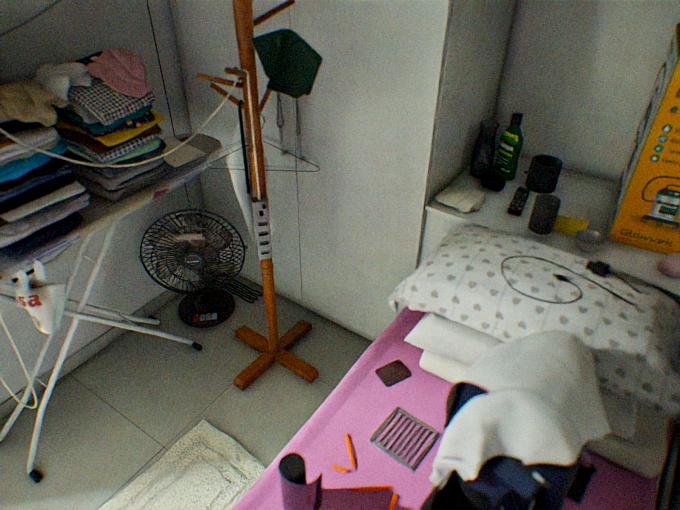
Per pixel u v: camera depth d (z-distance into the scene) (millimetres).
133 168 1775
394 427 1494
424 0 1471
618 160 1936
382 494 1337
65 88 1550
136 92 1663
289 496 1230
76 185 1613
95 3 1810
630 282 1424
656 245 1610
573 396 1060
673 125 1415
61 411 2112
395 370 1653
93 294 2240
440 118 1662
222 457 1949
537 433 1034
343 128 1864
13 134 1476
